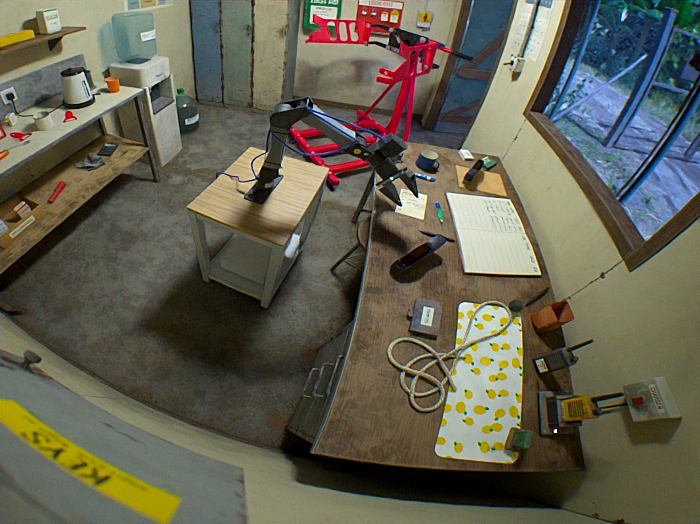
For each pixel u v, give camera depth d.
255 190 1.044
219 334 1.063
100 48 1.904
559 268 0.535
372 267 0.727
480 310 0.523
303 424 0.491
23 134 1.209
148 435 0.188
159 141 2.157
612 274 0.334
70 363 0.803
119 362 0.893
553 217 0.670
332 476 0.285
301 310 1.171
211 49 2.902
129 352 0.947
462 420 0.259
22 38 1.223
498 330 0.447
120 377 0.823
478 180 1.026
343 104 3.158
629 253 0.313
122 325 1.078
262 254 1.277
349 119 2.957
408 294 0.624
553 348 0.338
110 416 0.208
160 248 1.548
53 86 1.602
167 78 2.140
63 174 1.617
